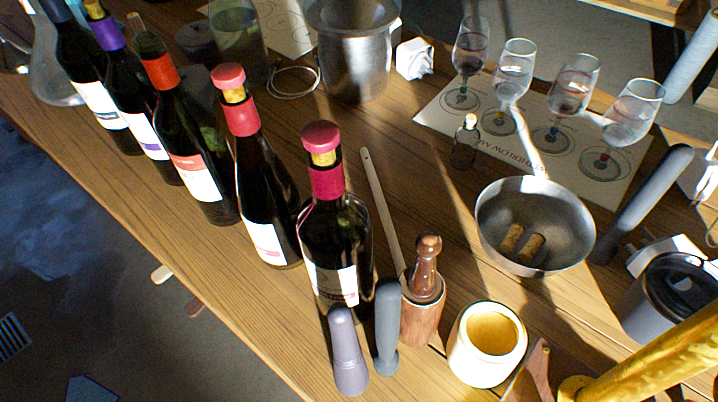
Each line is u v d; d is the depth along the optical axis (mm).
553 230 597
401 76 858
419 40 824
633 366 348
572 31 2670
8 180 2110
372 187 665
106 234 1875
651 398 473
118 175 726
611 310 537
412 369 505
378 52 736
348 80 762
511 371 498
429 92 822
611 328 523
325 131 317
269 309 561
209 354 1523
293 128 778
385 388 493
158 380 1475
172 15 1058
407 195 668
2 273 1777
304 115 799
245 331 544
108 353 1543
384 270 588
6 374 1515
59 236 1881
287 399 1416
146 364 1512
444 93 814
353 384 449
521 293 557
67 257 1810
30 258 1816
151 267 1759
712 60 2420
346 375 428
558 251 578
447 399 483
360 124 775
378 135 755
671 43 2540
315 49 933
